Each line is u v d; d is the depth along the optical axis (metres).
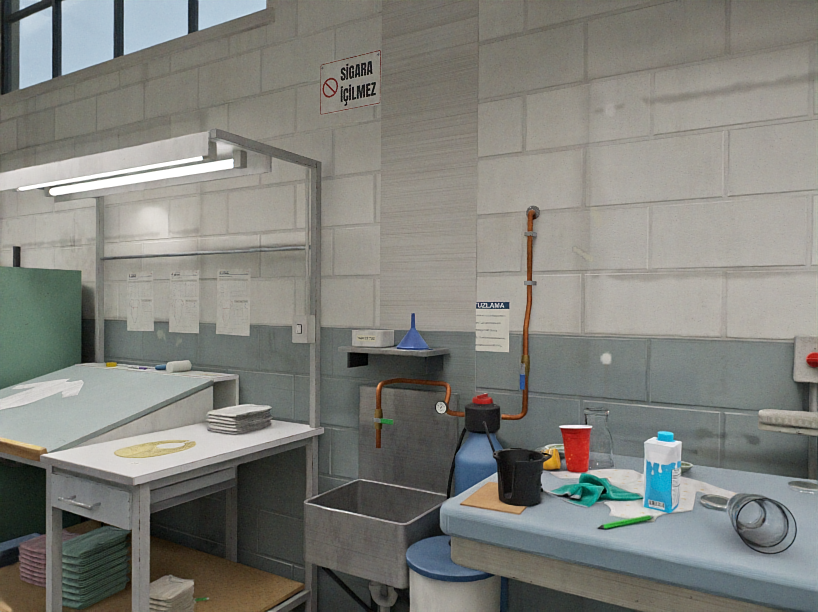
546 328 2.004
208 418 2.349
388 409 2.297
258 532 2.677
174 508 2.959
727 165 1.733
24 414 2.407
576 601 1.957
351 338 2.409
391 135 2.305
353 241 2.402
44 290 3.059
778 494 1.353
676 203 1.802
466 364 2.150
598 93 1.913
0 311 2.887
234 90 2.735
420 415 2.226
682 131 1.792
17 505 2.963
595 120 1.919
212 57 2.806
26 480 2.997
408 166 2.268
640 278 1.852
